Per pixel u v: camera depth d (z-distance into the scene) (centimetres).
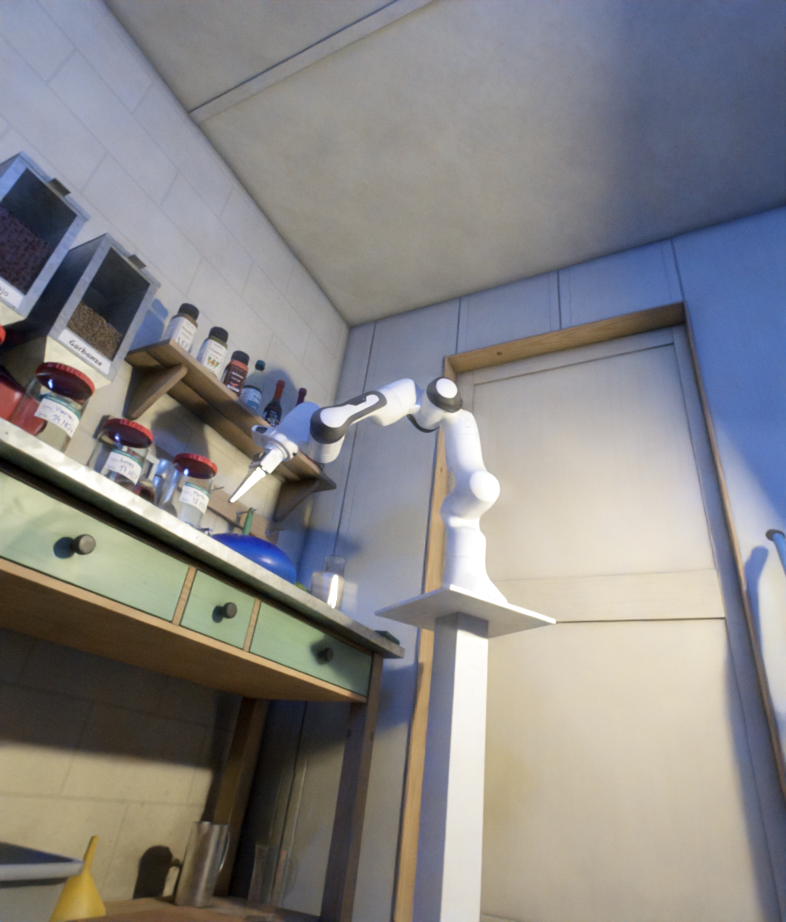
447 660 138.6
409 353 255.6
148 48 184.2
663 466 189.0
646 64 173.7
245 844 172.6
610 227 222.4
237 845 172.5
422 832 123.8
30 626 112.2
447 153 203.8
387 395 166.3
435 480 211.5
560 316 228.4
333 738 177.8
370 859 155.3
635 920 134.4
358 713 156.9
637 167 201.1
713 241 213.4
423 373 245.0
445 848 116.7
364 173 213.6
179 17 175.7
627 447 198.2
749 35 164.8
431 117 193.6
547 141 196.6
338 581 152.1
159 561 102.8
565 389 222.5
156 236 179.3
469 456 166.3
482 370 245.3
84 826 132.7
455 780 123.8
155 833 148.7
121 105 174.4
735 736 144.0
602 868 142.0
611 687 161.9
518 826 154.4
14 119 142.8
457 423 172.4
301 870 161.6
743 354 184.4
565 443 209.9
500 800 159.4
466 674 136.2
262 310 222.7
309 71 185.1
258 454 148.0
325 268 254.4
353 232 236.5
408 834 156.2
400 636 185.8
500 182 211.1
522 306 239.8
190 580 108.7
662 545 176.0
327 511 228.0
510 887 148.2
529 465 211.8
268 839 170.3
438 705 135.2
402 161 208.0
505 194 215.0
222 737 173.4
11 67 144.2
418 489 213.7
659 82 177.5
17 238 119.5
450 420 173.2
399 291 261.5
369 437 239.2
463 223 227.6
